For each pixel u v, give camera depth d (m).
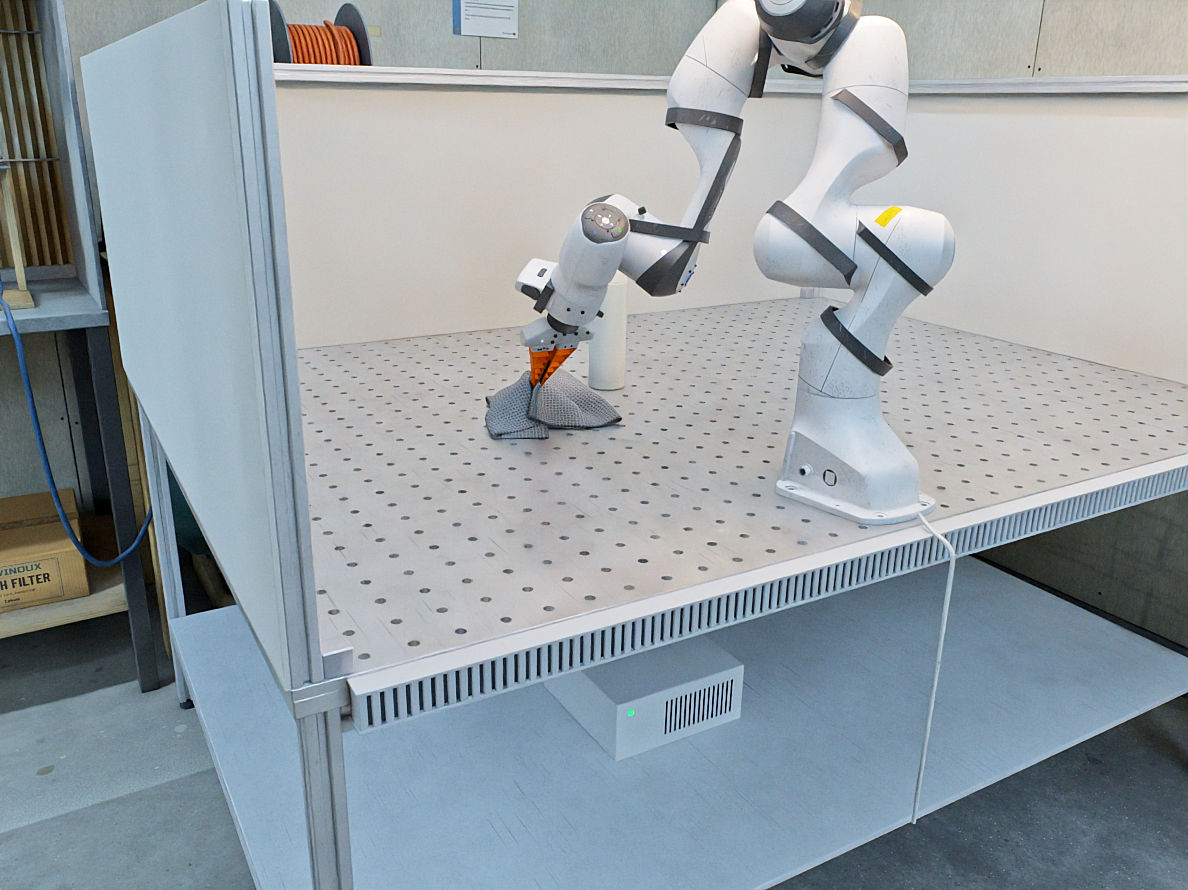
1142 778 1.999
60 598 2.176
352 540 1.197
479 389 1.840
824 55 1.281
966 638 2.070
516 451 1.513
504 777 1.622
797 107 2.590
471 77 2.110
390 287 2.180
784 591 1.136
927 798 1.586
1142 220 1.967
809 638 2.062
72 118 1.872
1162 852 1.799
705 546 1.194
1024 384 1.926
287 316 0.791
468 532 1.224
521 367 1.998
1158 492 1.488
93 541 2.478
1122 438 1.613
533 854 1.456
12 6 2.140
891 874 1.739
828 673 1.934
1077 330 2.125
